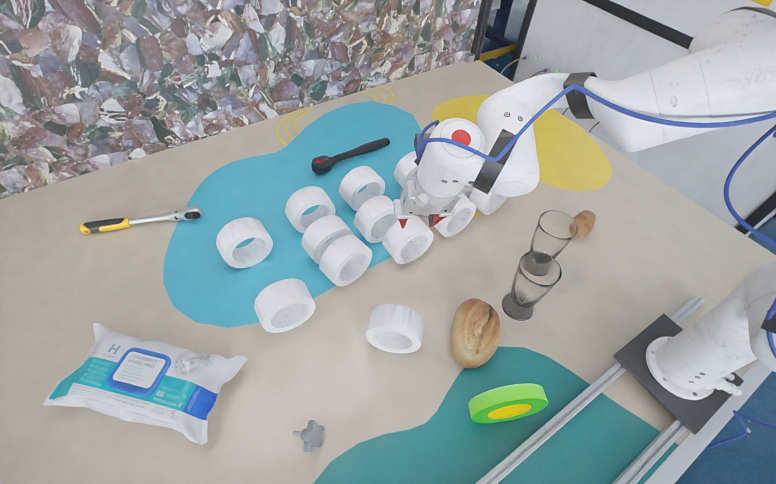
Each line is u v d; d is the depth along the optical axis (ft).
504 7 10.450
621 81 1.479
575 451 2.337
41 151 3.218
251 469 2.185
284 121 4.172
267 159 3.784
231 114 3.918
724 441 2.525
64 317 2.673
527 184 1.700
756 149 4.749
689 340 2.334
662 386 2.524
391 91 4.654
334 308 2.833
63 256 2.974
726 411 2.546
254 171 3.670
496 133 1.712
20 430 2.238
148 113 3.481
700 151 5.253
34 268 2.895
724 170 5.113
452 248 3.238
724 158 5.059
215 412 2.356
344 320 2.779
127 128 3.466
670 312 2.976
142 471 2.149
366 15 4.020
